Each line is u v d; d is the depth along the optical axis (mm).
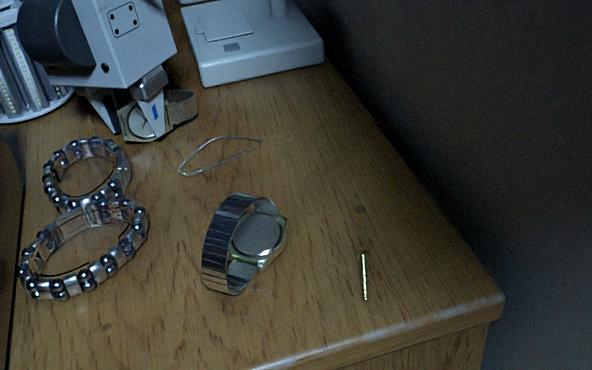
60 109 529
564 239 286
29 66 494
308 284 339
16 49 482
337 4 557
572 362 305
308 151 444
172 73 566
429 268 341
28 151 478
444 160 402
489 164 342
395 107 471
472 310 319
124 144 474
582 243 273
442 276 335
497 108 319
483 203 361
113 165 452
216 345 311
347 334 309
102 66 397
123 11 392
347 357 311
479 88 332
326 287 336
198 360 304
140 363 306
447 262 343
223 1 632
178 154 456
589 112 247
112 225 396
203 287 344
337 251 358
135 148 468
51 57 387
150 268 360
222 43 548
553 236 295
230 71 529
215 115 497
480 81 330
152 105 440
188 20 599
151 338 318
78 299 345
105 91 465
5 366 312
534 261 319
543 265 311
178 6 704
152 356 309
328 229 374
